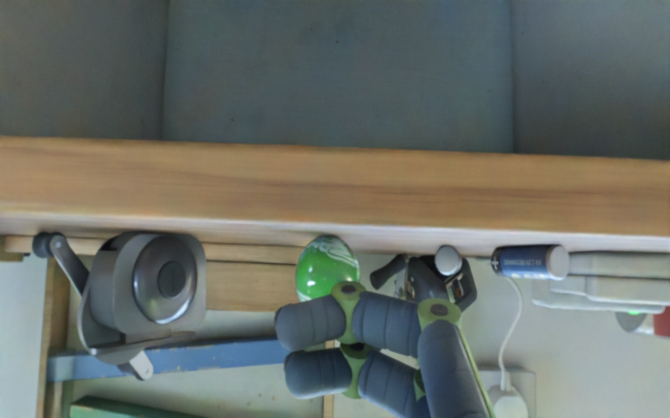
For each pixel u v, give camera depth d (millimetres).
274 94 572
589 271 271
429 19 579
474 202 170
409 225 170
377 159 171
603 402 562
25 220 206
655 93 317
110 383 461
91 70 396
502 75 572
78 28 373
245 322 466
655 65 317
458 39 576
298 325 164
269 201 170
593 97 392
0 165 173
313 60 576
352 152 172
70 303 469
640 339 568
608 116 370
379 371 167
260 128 568
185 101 572
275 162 172
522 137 537
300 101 571
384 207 170
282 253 383
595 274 267
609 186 170
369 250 426
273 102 571
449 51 575
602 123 378
